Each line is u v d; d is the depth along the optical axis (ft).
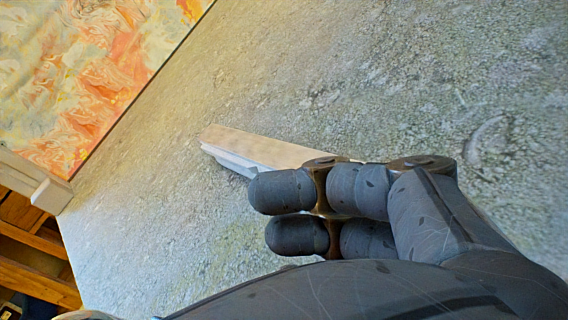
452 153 0.470
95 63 1.765
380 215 0.228
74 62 1.710
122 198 1.162
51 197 1.511
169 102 1.475
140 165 1.241
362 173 0.235
